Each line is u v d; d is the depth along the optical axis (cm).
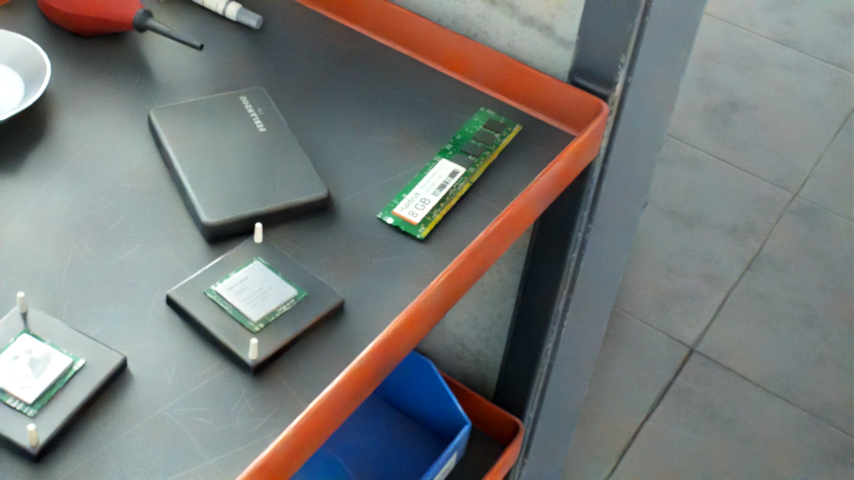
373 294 62.2
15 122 71.3
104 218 65.2
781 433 157.1
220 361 57.7
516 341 88.3
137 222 65.1
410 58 80.3
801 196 197.9
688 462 152.0
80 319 59.2
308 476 85.5
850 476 152.3
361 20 82.2
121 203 66.3
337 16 83.4
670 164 202.0
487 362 95.4
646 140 84.4
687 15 78.8
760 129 212.3
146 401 55.4
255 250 62.9
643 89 77.4
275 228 65.7
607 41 72.4
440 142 73.1
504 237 64.7
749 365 166.4
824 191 199.4
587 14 72.4
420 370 90.9
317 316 59.4
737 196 196.5
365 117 74.6
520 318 86.8
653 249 184.2
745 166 203.2
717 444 154.7
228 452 53.5
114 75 76.0
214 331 58.1
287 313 59.4
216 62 78.1
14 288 60.5
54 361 55.3
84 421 54.2
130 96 74.3
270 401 56.0
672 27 76.8
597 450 152.4
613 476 149.3
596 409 157.8
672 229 188.4
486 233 62.1
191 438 53.9
